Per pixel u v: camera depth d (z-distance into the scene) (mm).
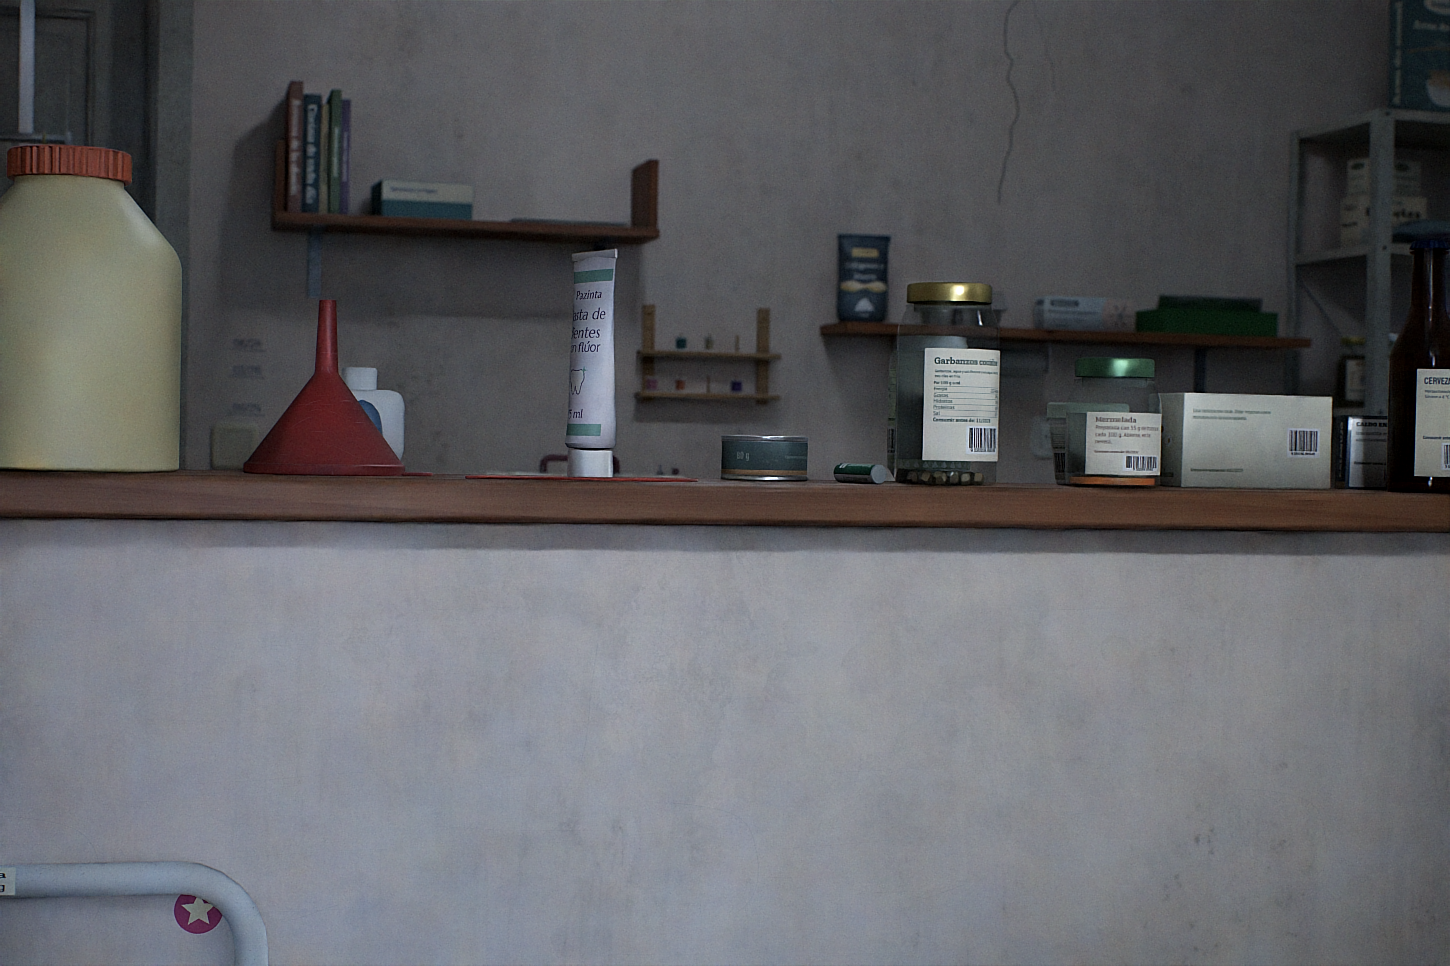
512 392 4144
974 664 1621
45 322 1434
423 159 4091
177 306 1510
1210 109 4486
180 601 1478
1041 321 4316
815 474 4297
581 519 1507
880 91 4309
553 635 1542
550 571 1540
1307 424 1766
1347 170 4568
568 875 1549
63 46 4035
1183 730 1664
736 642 1575
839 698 1595
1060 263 4413
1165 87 4460
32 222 1447
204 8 3984
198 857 1485
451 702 1525
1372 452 1807
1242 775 1678
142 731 1474
